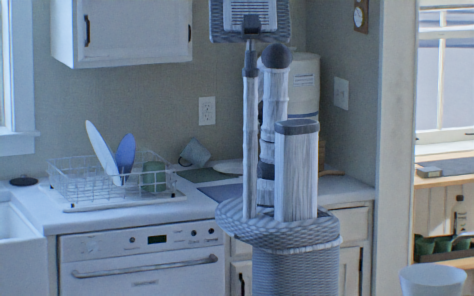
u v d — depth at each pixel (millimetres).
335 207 4875
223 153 5331
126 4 4710
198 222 4644
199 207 4652
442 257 5387
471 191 5834
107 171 4866
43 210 4600
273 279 4316
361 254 4978
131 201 4707
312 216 4380
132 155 4764
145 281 4616
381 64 4763
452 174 5323
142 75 5129
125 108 5131
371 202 4930
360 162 5009
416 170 5327
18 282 4421
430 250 5387
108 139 5130
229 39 4258
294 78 4993
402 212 4925
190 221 4645
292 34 5339
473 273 5932
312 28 5298
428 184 5206
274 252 4284
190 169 5174
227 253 4743
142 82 5135
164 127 5210
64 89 5020
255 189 4320
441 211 5794
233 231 4329
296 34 5346
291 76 4999
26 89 4945
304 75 5006
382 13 4723
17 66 4913
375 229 4909
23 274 4422
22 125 4968
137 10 4730
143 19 4746
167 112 5201
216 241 4685
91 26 4674
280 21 4291
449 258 5402
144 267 4546
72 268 4501
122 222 4530
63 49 4794
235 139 5338
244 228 4283
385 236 4918
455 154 5677
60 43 4827
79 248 4491
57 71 4995
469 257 5447
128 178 5012
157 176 4735
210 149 5305
